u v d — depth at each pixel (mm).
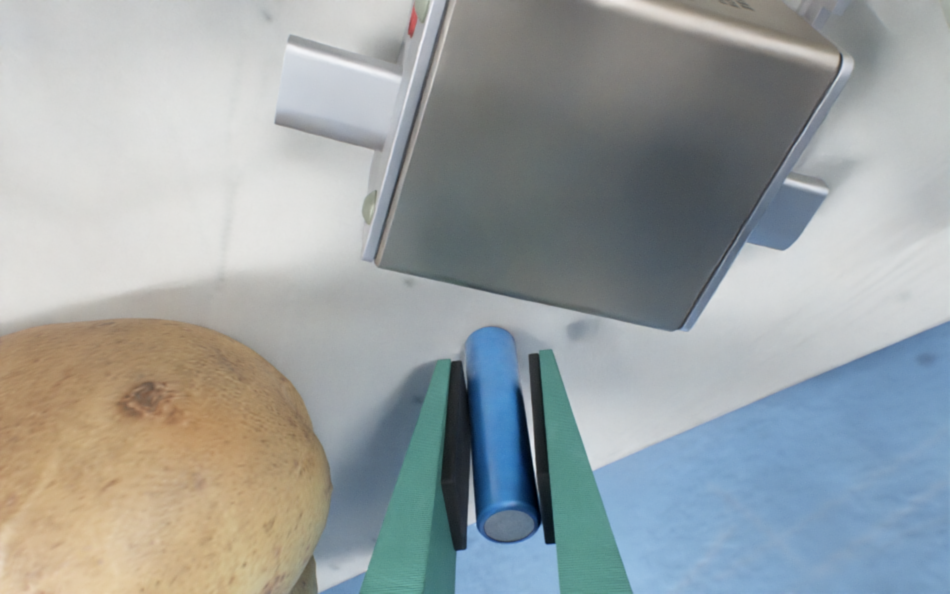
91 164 131
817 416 176
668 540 176
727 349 161
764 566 160
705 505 177
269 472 113
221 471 108
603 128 99
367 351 158
